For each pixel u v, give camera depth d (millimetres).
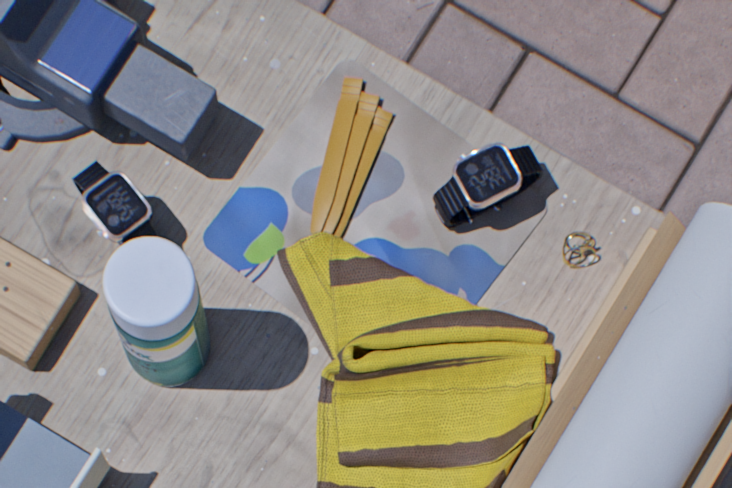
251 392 1601
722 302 1497
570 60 2575
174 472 1590
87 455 1573
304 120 1635
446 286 1615
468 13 2588
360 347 1568
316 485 1585
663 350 1493
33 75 1555
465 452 1585
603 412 1493
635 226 1627
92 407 1597
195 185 1627
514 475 1525
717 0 2590
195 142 1580
